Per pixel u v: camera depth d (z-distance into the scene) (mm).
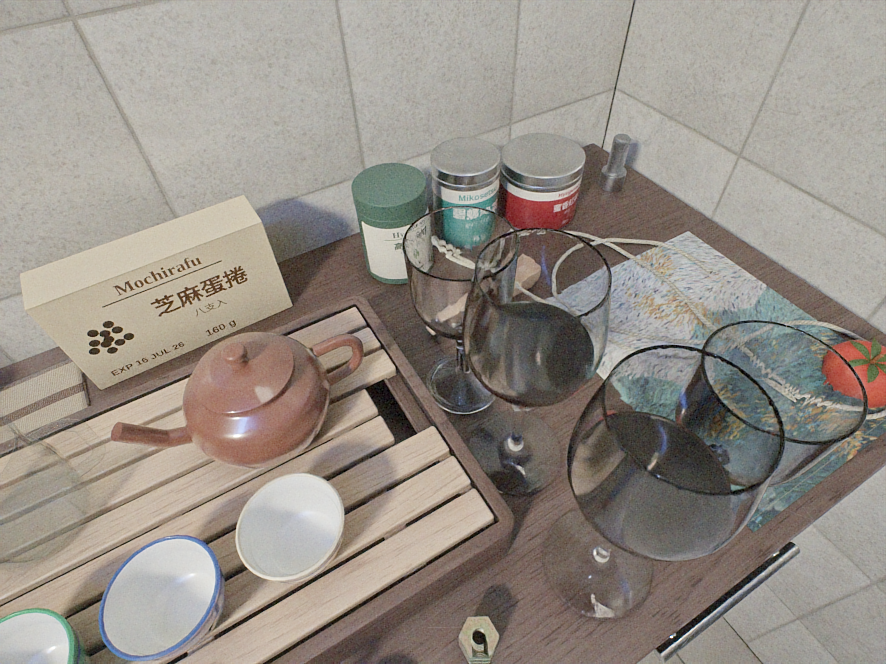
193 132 467
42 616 277
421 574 319
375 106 540
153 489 368
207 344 513
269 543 323
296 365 352
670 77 620
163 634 296
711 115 594
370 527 339
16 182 423
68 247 477
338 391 409
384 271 543
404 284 557
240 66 451
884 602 660
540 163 564
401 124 569
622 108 703
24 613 274
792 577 786
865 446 417
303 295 552
